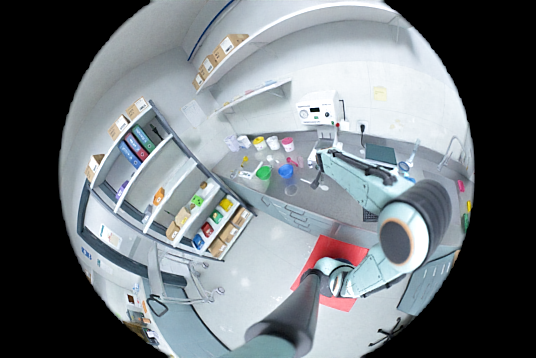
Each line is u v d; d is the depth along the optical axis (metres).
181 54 0.621
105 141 0.315
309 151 0.865
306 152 0.871
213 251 1.279
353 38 0.188
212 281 1.113
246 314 0.673
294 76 0.589
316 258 0.439
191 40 0.489
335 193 0.551
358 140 0.656
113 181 0.453
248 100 0.972
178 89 0.813
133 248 1.077
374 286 0.051
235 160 1.266
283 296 0.780
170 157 0.962
